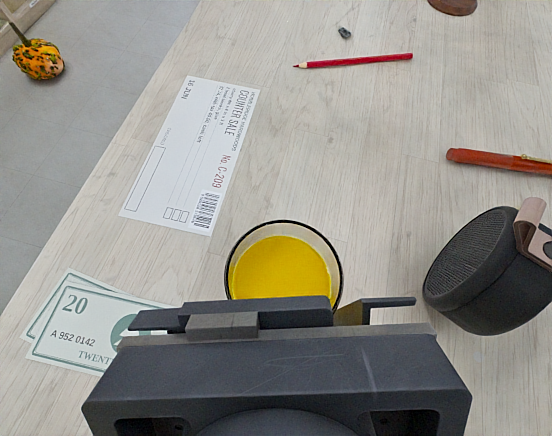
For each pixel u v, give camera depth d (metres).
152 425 0.096
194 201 0.303
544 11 0.470
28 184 1.321
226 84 0.373
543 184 0.331
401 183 0.324
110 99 1.546
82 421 0.223
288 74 0.386
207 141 0.335
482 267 0.193
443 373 0.072
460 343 0.258
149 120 0.344
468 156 0.324
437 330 0.262
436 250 0.293
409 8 0.457
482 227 0.235
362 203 0.311
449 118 0.366
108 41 1.728
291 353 0.082
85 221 0.289
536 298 0.182
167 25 1.810
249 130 0.345
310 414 0.071
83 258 0.274
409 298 0.101
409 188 0.321
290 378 0.074
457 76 0.398
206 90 0.367
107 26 1.782
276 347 0.084
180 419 0.095
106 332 0.248
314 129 0.350
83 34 1.743
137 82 1.604
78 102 1.528
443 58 0.412
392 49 0.415
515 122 0.368
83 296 0.259
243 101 0.362
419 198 0.317
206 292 0.266
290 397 0.071
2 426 0.220
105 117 1.496
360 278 0.278
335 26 0.431
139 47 1.718
